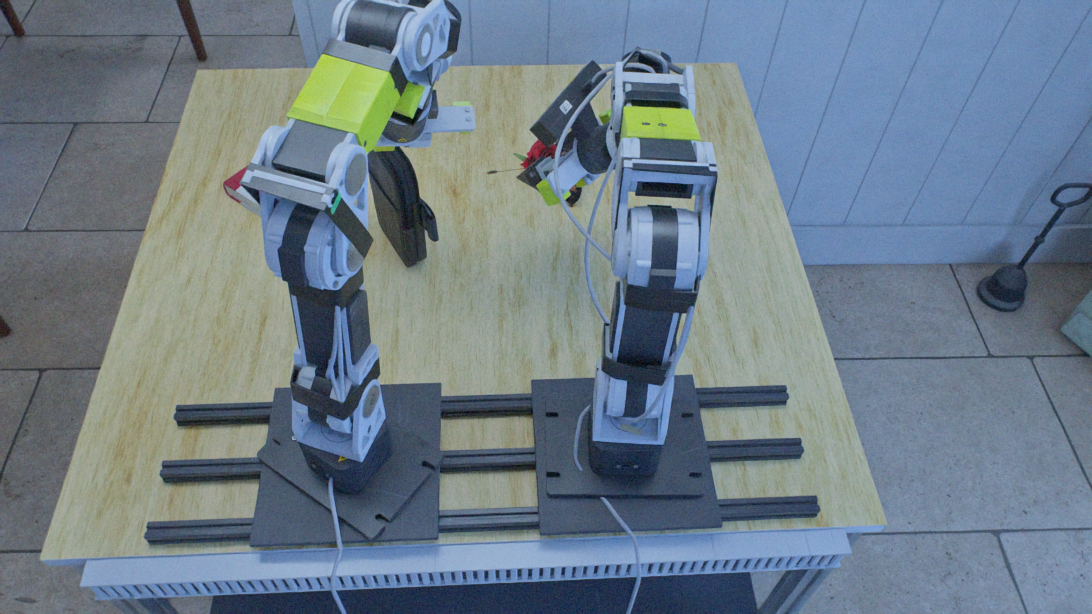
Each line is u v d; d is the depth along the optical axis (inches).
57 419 74.41
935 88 70.81
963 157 77.14
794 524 37.80
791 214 82.43
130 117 99.90
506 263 47.03
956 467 73.57
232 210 49.08
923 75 69.71
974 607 65.95
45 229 88.48
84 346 79.33
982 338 82.49
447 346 43.42
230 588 36.92
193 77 104.87
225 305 44.73
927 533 69.75
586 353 43.35
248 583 36.42
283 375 42.08
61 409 75.05
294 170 26.66
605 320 35.53
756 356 43.49
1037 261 88.49
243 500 37.89
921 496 71.77
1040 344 82.14
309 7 62.96
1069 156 77.45
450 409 40.21
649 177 27.22
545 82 57.23
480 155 52.52
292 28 111.89
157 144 97.05
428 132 36.05
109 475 38.49
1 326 78.55
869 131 74.33
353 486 36.28
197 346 43.05
